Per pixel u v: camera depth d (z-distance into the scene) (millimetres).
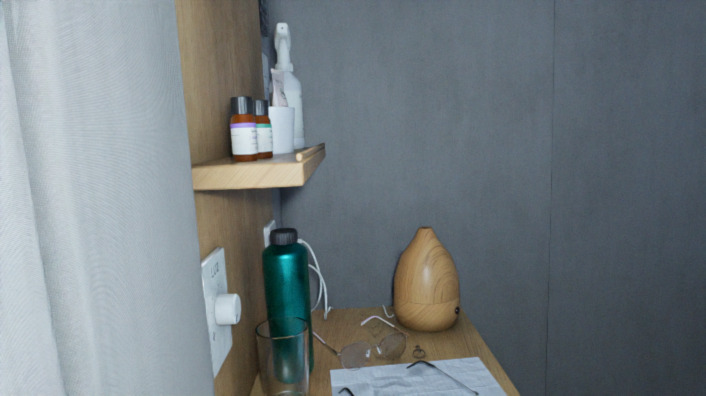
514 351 1254
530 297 1231
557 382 1271
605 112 1157
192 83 466
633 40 1131
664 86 1149
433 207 1189
